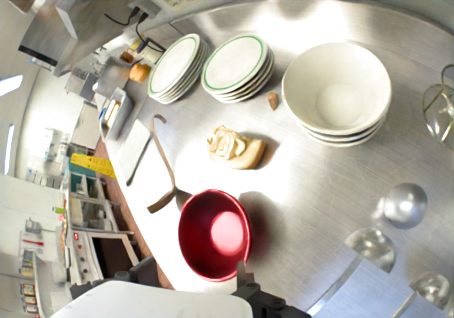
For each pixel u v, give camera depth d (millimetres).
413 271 134
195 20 511
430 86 160
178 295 84
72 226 1482
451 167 129
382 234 149
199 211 350
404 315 111
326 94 237
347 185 234
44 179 3333
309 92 240
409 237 156
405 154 187
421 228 147
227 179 362
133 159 619
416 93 181
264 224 295
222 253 323
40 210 1826
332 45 191
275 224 284
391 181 194
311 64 222
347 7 196
